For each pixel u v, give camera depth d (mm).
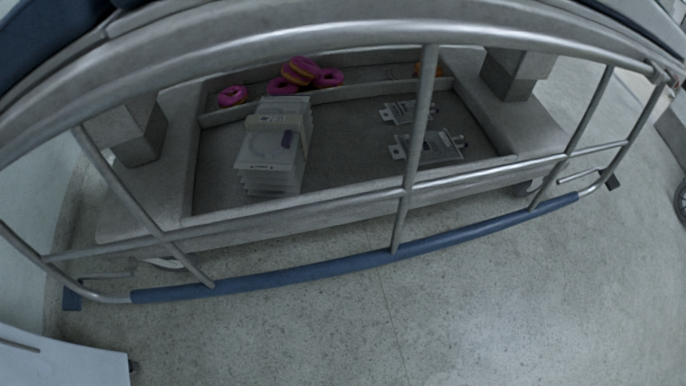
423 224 868
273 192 619
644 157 1083
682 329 494
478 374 609
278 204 533
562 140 640
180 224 516
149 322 671
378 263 444
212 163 667
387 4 177
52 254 257
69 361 315
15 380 143
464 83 759
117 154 524
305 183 633
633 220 846
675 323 527
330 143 697
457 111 774
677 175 1019
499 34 180
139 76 145
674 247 737
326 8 172
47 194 691
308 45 165
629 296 661
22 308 427
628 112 1343
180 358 623
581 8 205
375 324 705
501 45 189
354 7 176
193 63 152
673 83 253
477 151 689
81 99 138
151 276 755
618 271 726
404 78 856
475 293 742
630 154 1085
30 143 131
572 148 344
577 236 824
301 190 623
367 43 173
